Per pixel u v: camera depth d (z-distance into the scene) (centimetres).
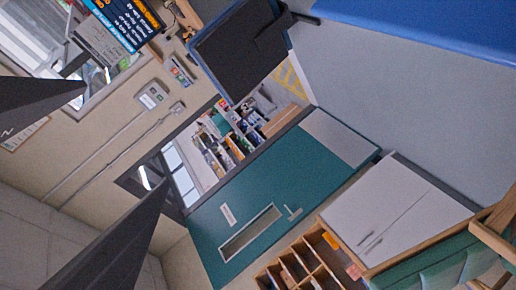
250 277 276.1
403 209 212.6
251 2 122.8
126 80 227.5
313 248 246.8
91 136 234.4
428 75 148.9
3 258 174.9
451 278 101.9
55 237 226.6
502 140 135.6
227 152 781.8
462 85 133.8
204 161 825.7
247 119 771.8
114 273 7.6
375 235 211.3
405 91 176.0
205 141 873.1
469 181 184.1
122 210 285.2
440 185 214.4
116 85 227.9
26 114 8.6
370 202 227.6
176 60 230.2
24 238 199.8
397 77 172.9
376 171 240.4
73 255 229.5
